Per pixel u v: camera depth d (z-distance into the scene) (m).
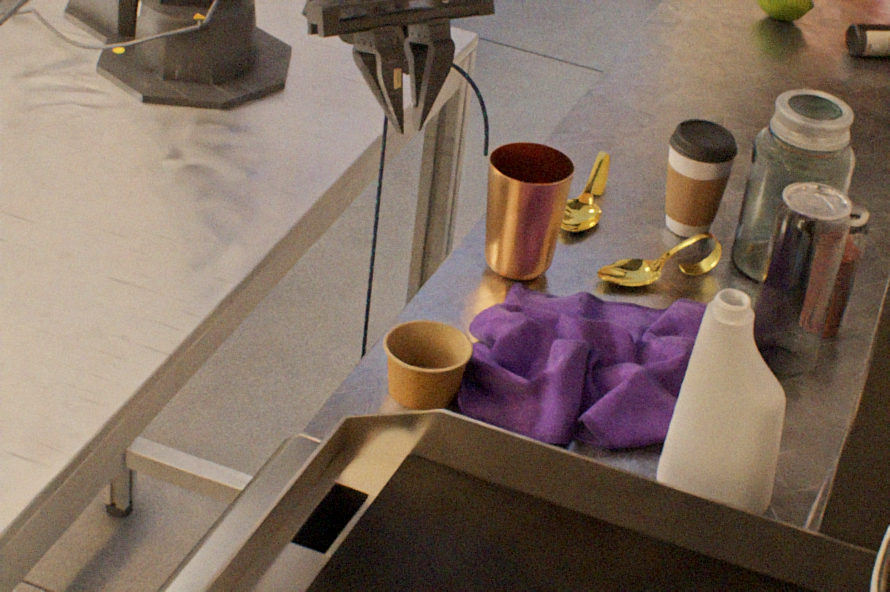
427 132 2.195
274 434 2.945
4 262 1.666
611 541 1.382
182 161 1.844
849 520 1.324
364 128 1.933
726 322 1.383
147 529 2.728
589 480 1.390
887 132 2.057
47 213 1.741
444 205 2.238
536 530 1.385
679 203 1.799
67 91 1.944
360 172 1.905
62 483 1.442
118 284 1.654
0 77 1.957
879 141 2.037
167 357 1.571
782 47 2.215
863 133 2.049
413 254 2.292
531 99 3.977
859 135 2.044
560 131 1.980
